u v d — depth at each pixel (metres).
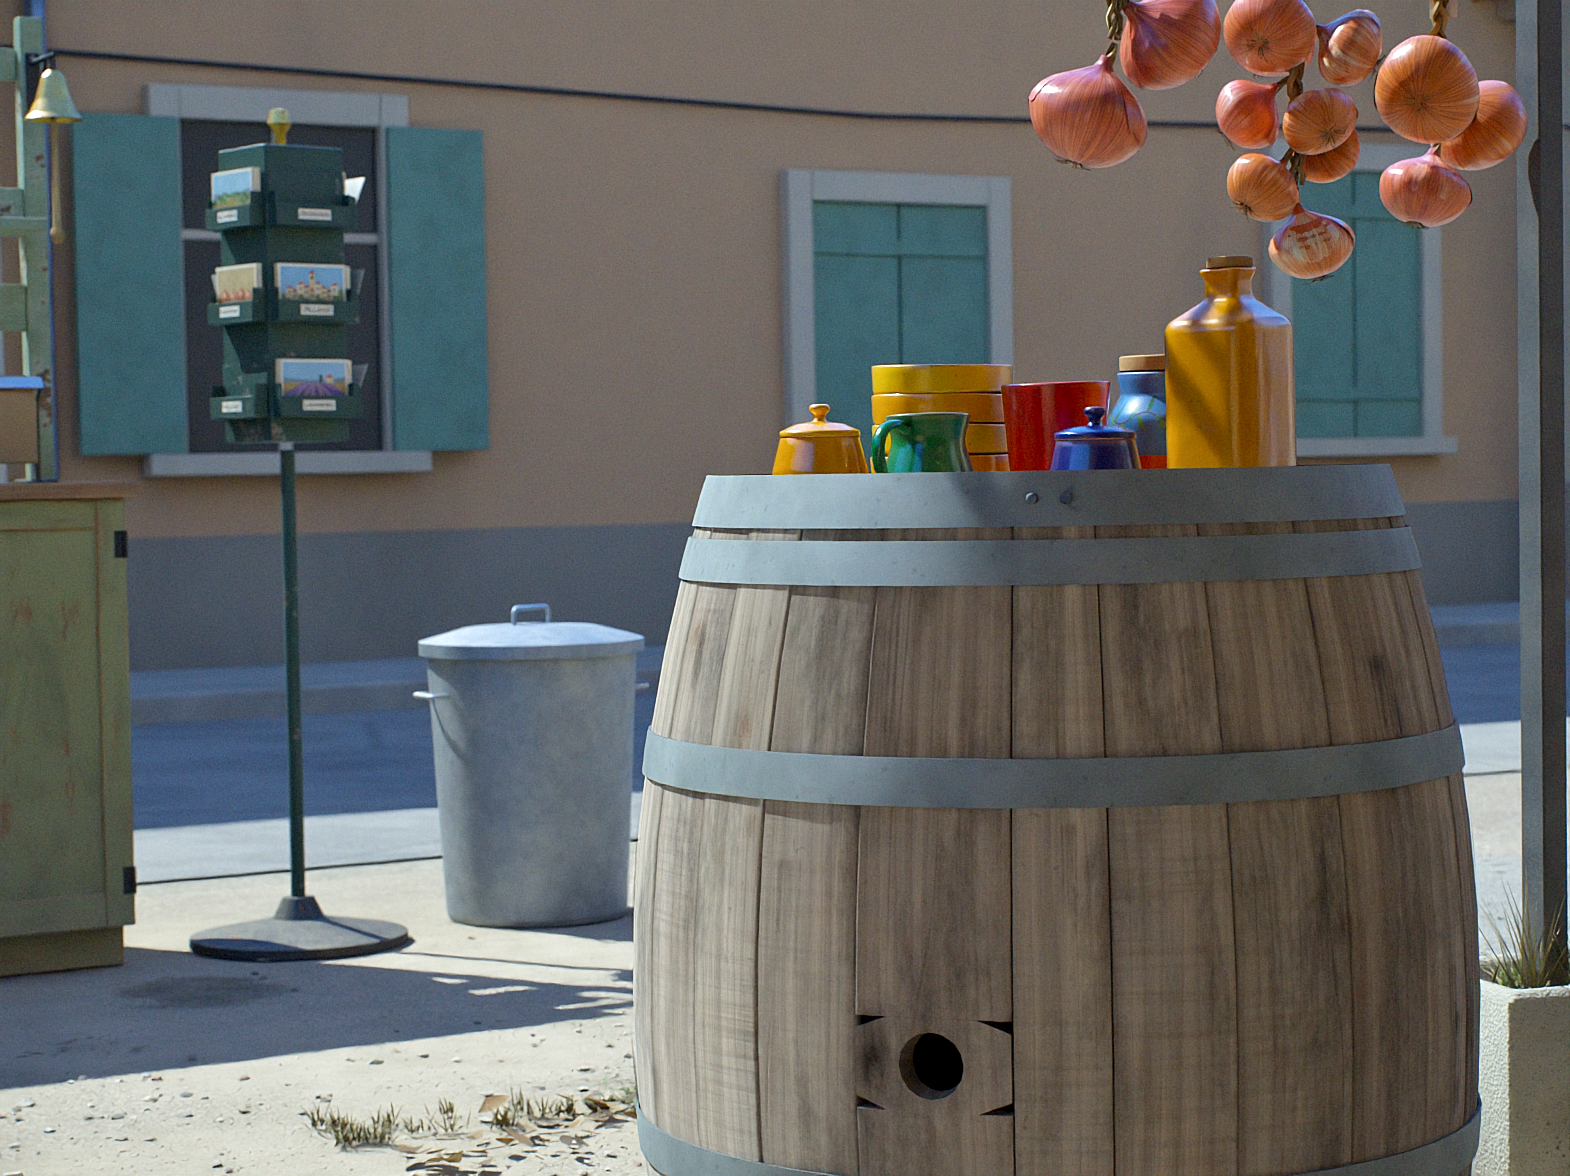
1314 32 3.365
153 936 6.036
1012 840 2.295
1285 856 2.324
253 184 5.712
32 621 5.508
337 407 5.788
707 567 2.511
